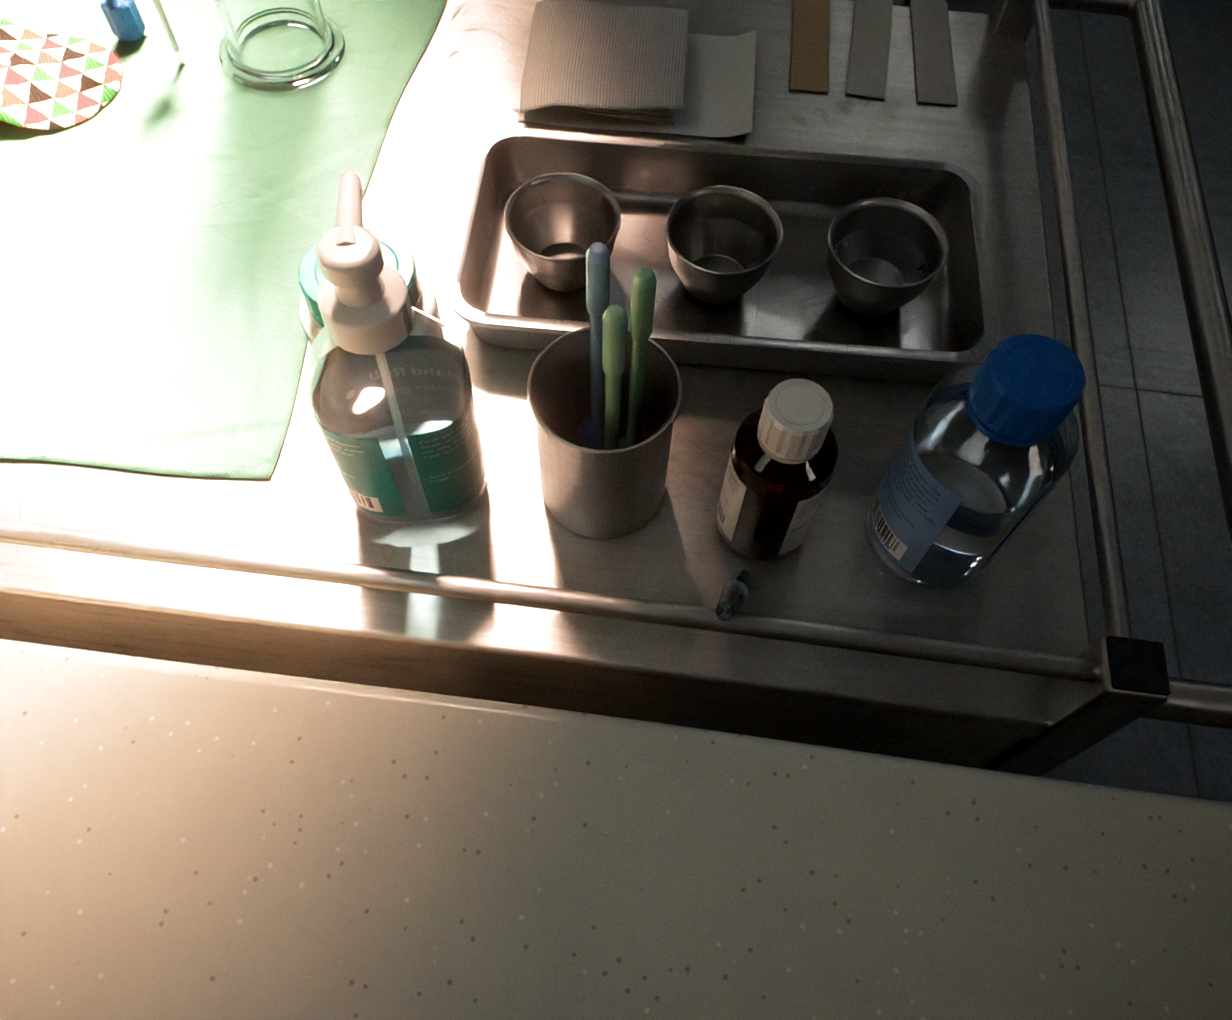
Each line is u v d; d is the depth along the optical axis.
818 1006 0.291
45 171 0.584
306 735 0.327
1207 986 0.296
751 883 0.307
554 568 0.468
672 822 0.316
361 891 0.304
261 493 0.484
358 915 0.301
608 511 0.449
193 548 0.415
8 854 0.307
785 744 0.330
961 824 0.317
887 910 0.305
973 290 0.519
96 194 0.576
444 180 0.590
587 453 0.405
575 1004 0.290
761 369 0.523
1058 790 0.323
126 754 0.323
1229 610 1.443
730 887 0.307
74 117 0.602
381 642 0.455
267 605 0.456
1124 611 0.409
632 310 0.373
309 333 0.490
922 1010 0.292
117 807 0.315
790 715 0.478
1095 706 0.401
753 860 0.311
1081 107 1.962
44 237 0.560
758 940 0.300
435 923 0.300
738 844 0.313
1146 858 0.313
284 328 0.532
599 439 0.466
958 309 0.535
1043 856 0.313
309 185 0.583
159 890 0.303
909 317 0.544
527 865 0.309
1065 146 0.543
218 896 0.303
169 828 0.312
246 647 0.493
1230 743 1.348
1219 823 0.319
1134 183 1.862
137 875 0.305
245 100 0.617
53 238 0.559
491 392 0.517
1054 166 0.539
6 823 0.312
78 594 0.457
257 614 0.454
